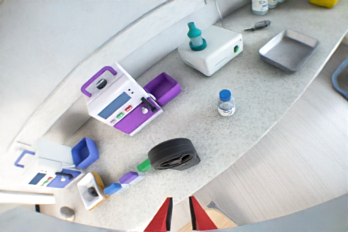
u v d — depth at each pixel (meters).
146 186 0.398
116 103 0.370
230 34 0.445
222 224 0.306
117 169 0.464
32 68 0.382
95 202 0.379
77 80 0.469
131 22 0.473
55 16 0.325
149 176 0.411
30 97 0.435
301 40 0.405
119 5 0.406
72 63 0.459
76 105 0.582
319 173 0.756
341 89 0.882
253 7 0.557
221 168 0.347
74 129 0.657
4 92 0.360
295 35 0.413
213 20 0.648
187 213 1.023
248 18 0.584
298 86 0.353
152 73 0.631
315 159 0.816
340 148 0.748
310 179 0.771
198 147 0.399
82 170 0.508
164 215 0.061
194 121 0.443
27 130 0.458
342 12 0.377
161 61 0.650
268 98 0.380
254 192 0.914
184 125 0.450
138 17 0.472
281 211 0.759
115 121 0.406
